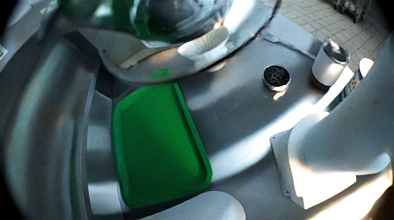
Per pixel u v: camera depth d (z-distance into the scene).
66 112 0.288
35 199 0.091
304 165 0.140
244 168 0.238
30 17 0.056
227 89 0.328
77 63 0.391
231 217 0.128
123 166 0.327
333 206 0.126
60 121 0.256
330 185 0.111
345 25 1.096
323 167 0.099
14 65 0.054
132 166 0.322
